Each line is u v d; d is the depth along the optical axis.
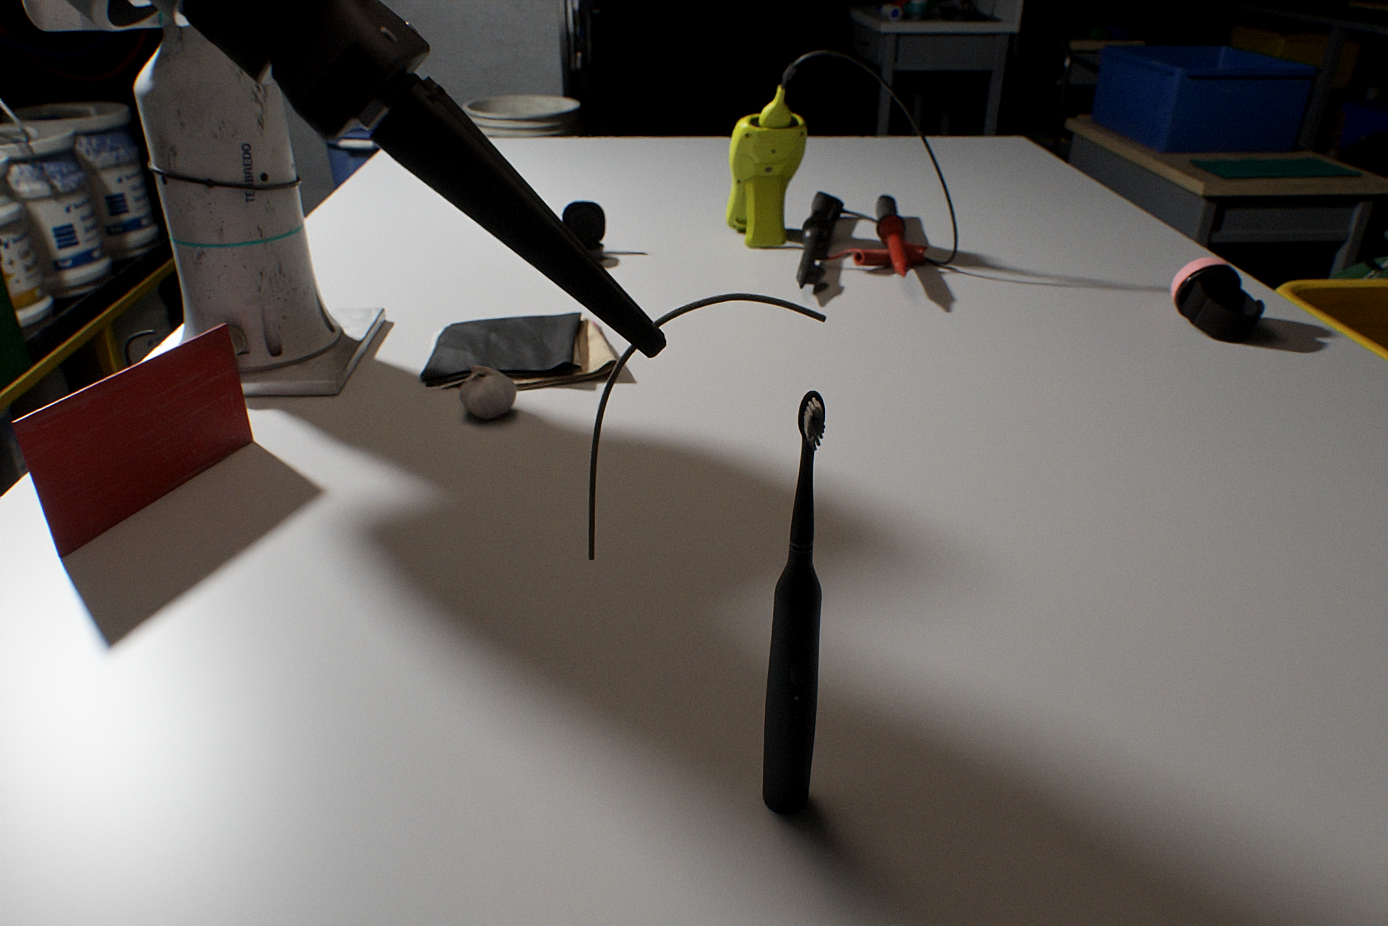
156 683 0.625
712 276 1.319
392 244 1.433
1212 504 0.821
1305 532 0.785
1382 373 1.056
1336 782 0.560
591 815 0.536
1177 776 0.563
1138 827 0.532
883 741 0.585
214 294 0.981
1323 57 4.769
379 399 0.985
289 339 1.016
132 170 2.707
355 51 0.310
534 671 0.637
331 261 1.364
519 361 1.026
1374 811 0.542
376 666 0.640
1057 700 0.616
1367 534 0.783
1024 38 4.310
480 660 0.646
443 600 0.701
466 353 1.045
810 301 1.237
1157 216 3.151
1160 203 3.132
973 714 0.605
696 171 1.840
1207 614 0.693
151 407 0.795
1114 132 3.469
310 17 0.324
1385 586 0.723
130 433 0.781
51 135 2.506
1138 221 1.564
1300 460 0.888
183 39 0.892
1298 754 0.578
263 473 0.856
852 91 6.393
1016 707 0.611
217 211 0.944
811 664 0.493
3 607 0.691
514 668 0.639
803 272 1.247
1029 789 0.554
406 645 0.658
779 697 0.502
